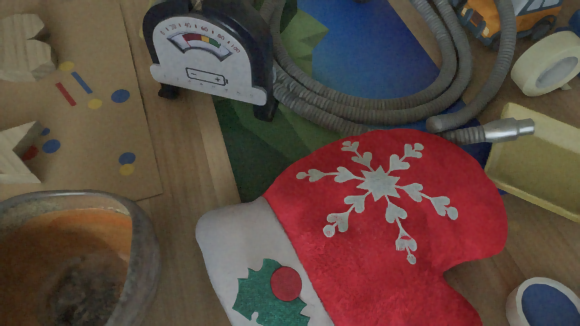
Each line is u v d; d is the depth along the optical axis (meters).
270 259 0.211
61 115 0.311
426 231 0.218
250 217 0.231
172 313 0.233
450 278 0.253
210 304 0.236
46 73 0.333
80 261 0.233
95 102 0.320
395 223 0.216
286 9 0.405
